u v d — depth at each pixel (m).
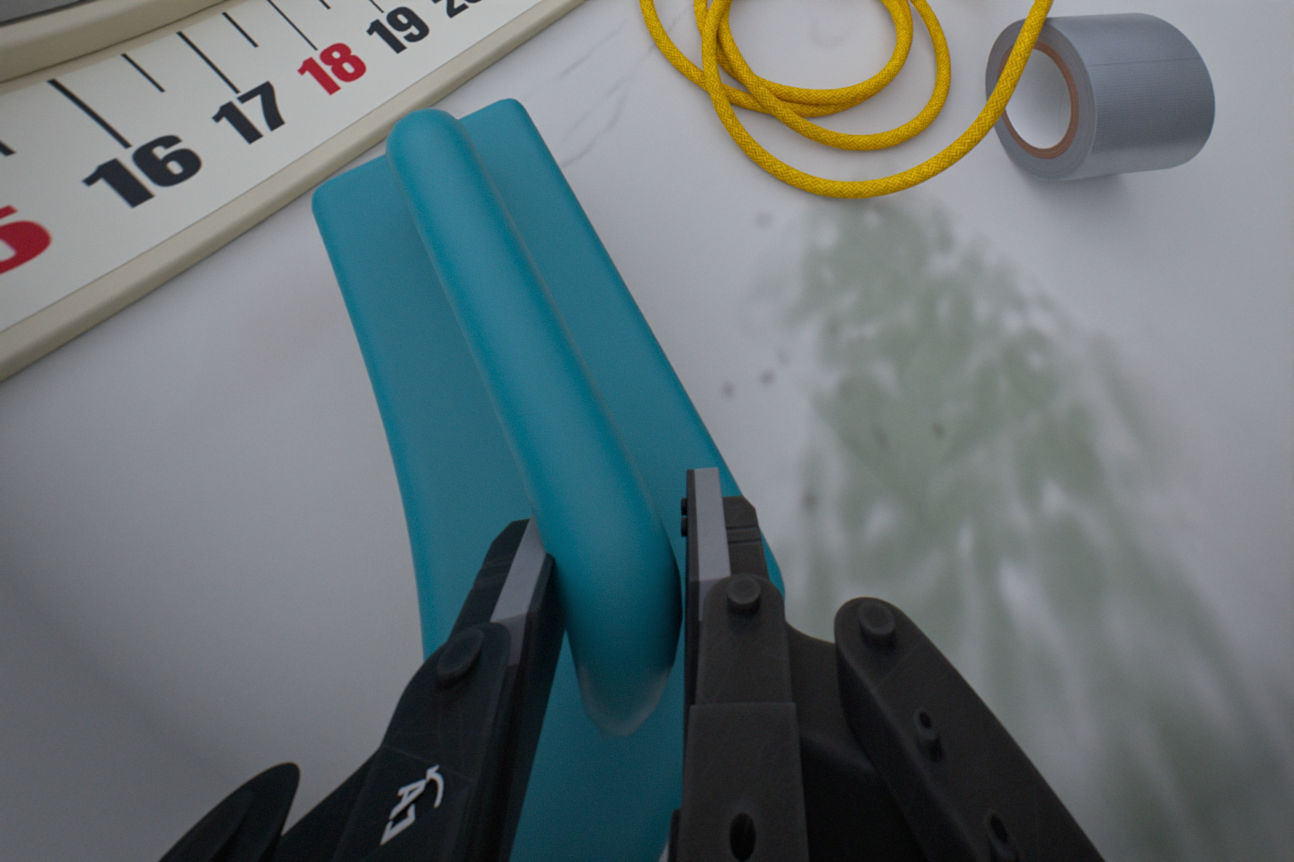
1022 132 0.275
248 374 0.196
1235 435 0.234
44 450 0.189
